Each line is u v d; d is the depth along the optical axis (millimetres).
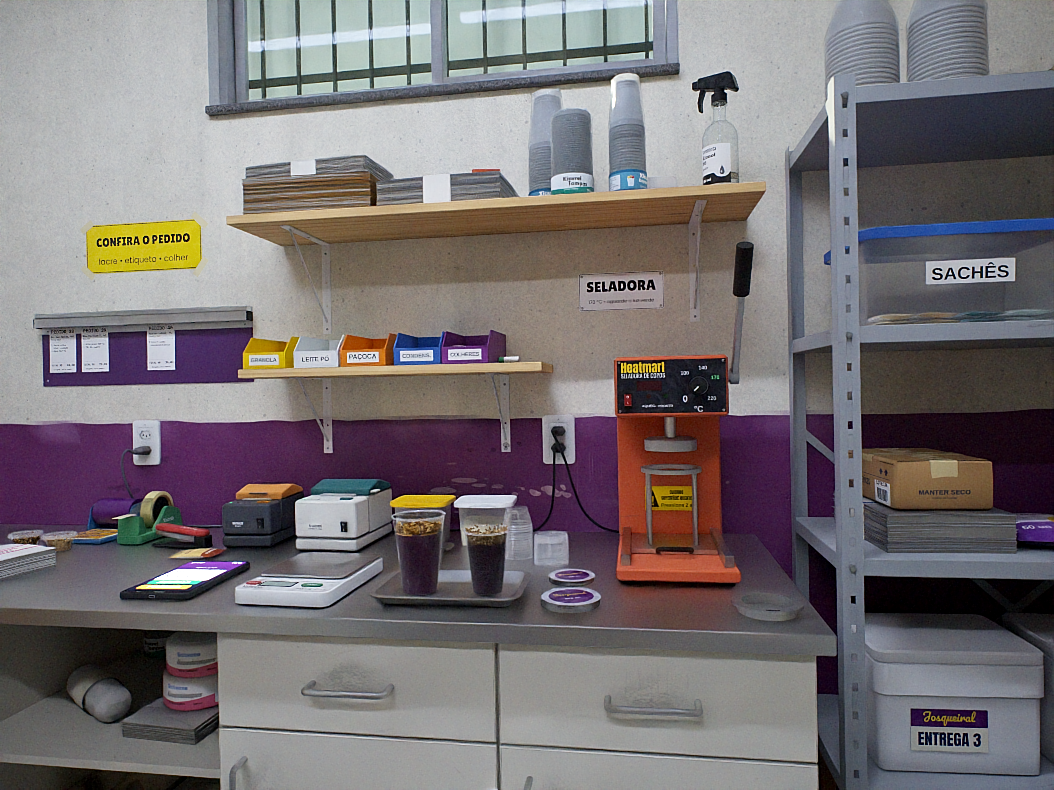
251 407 1747
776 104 1542
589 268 1610
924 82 1136
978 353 1482
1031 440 1467
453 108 1658
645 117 1587
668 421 1305
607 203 1383
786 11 1537
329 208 1483
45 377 1836
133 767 1148
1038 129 1290
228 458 1758
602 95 1602
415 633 1009
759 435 1554
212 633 1330
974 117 1225
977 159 1460
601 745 989
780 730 950
